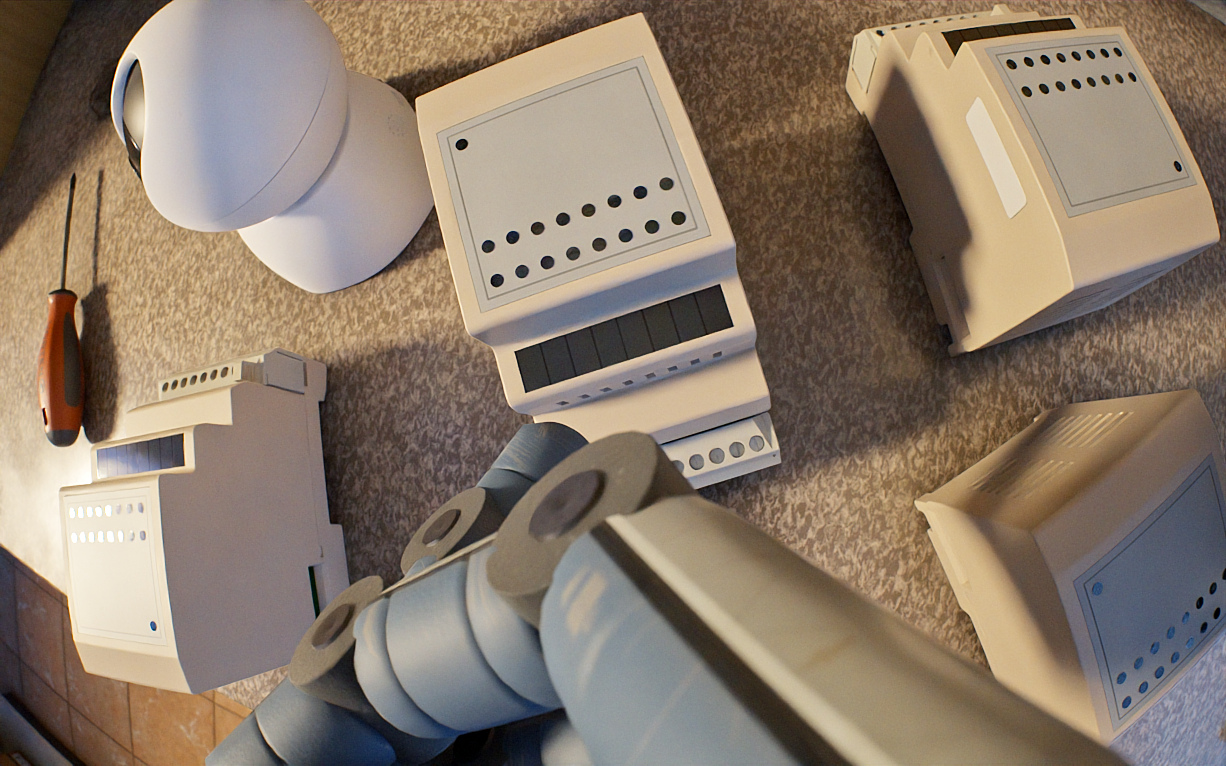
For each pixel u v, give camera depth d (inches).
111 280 10.31
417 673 2.14
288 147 6.03
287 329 9.15
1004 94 4.16
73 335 9.87
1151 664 3.39
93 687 52.66
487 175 4.96
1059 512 3.82
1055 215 3.95
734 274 5.07
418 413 8.53
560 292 4.77
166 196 5.73
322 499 8.26
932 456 7.10
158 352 9.77
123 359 9.98
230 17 5.20
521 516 2.21
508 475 4.10
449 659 2.07
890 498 7.16
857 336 7.45
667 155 4.68
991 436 6.95
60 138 11.57
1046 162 4.02
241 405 6.95
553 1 8.86
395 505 8.46
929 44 4.95
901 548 7.06
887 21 7.74
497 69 5.10
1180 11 6.48
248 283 9.43
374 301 8.87
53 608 55.09
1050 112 4.05
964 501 5.52
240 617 6.19
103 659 5.43
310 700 2.36
